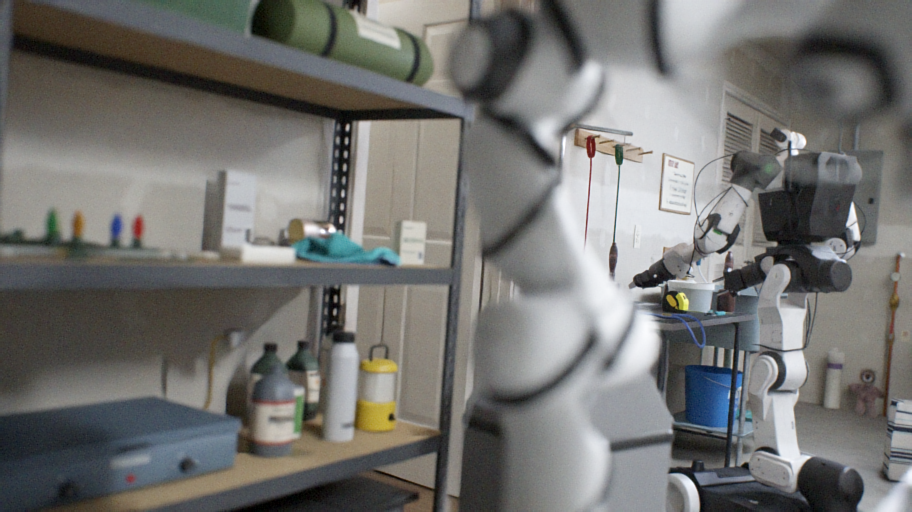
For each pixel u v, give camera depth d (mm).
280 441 1859
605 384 959
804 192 2970
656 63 860
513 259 970
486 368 876
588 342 902
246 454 1868
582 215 3765
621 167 4054
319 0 1829
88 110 1846
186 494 1571
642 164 937
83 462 1467
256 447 1853
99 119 1868
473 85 942
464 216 2196
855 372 6075
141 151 1958
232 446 1734
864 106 678
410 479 3521
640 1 838
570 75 986
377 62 1962
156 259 1507
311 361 2236
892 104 667
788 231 3025
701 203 4976
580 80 977
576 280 880
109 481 1511
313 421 2227
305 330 2429
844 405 6113
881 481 4117
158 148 1994
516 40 925
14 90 1713
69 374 1855
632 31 847
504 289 3309
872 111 680
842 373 6125
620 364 947
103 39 1669
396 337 3596
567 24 899
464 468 2004
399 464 3564
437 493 2189
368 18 1955
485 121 1019
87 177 1855
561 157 3415
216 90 2081
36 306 1784
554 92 981
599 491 932
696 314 3619
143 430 1603
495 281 3320
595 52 900
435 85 3491
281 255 1766
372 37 1926
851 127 6125
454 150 3420
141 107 1950
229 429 1724
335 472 1872
